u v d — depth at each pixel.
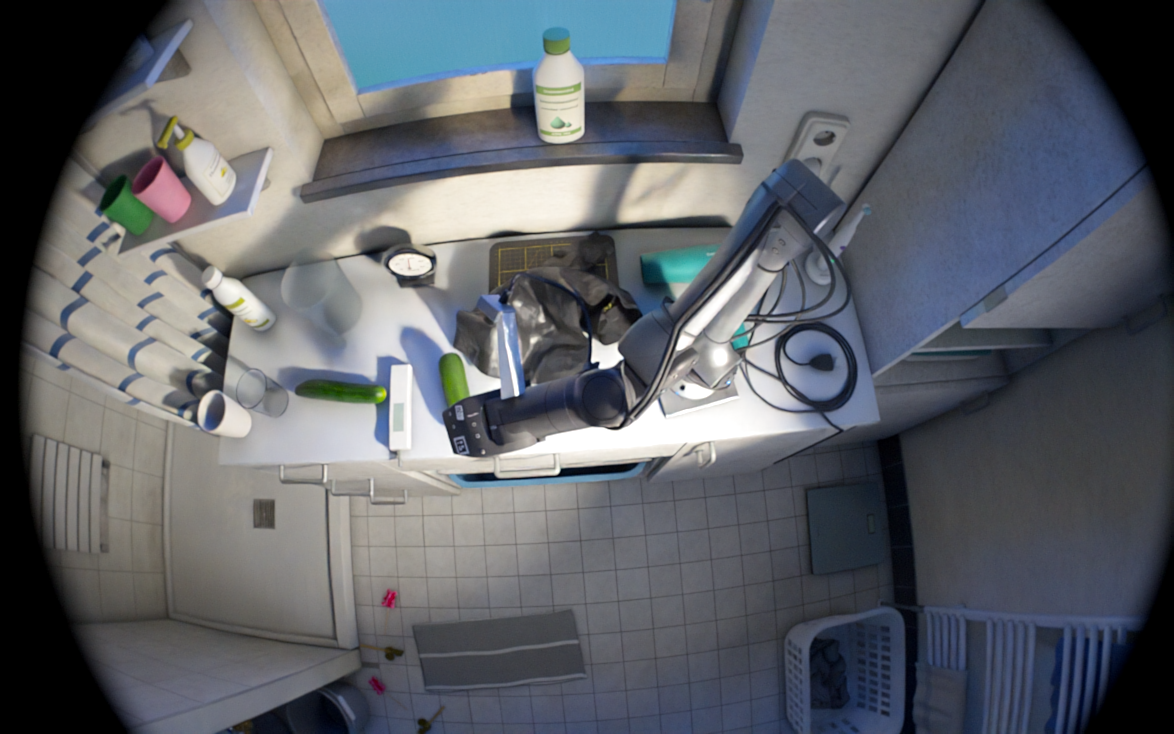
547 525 1.664
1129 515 0.623
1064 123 0.353
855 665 1.509
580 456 1.021
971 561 1.197
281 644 1.375
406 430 0.850
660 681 1.527
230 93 0.495
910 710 1.380
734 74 0.685
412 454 0.857
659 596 1.609
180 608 1.434
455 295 0.942
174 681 0.735
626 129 0.765
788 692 1.481
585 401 0.580
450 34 0.607
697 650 1.559
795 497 1.711
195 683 0.770
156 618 1.316
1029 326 0.646
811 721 1.477
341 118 0.704
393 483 1.257
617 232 0.989
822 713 1.485
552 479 1.411
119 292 0.653
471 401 0.651
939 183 0.636
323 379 0.863
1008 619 0.917
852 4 0.473
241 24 0.430
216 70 0.446
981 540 1.160
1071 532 0.805
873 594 1.615
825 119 0.685
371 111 0.707
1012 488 1.042
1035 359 0.923
